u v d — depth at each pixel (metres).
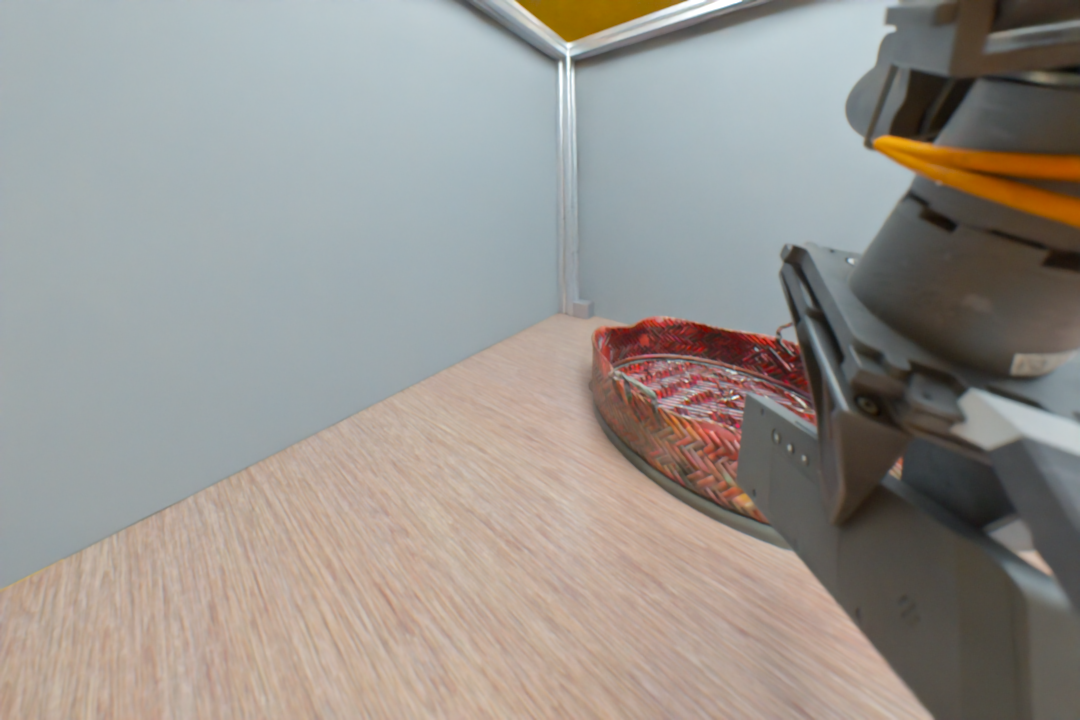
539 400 0.457
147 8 0.303
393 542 0.265
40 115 0.255
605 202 0.811
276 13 0.385
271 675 0.190
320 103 0.416
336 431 0.392
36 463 0.244
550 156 0.846
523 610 0.221
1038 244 0.108
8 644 0.202
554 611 0.221
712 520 0.286
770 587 0.236
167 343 0.299
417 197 0.521
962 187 0.111
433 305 0.531
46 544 0.245
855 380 0.131
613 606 0.224
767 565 0.250
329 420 0.400
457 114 0.600
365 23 0.471
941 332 0.126
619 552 0.259
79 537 0.256
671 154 0.722
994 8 0.097
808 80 0.584
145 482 0.284
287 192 0.381
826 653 0.202
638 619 0.217
